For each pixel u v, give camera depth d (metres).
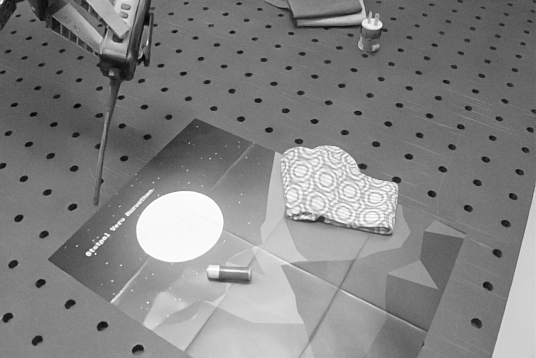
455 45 0.848
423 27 0.890
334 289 0.516
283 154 0.621
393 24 0.897
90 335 0.480
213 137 0.683
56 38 0.877
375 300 0.506
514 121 0.704
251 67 0.800
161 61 0.816
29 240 0.562
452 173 0.632
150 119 0.712
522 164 0.642
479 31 0.883
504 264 0.534
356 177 0.601
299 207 0.574
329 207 0.572
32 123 0.710
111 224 0.578
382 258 0.542
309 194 0.575
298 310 0.499
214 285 0.521
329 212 0.569
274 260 0.542
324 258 0.543
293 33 0.879
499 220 0.577
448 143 0.672
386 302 0.504
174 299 0.509
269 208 0.594
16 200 0.605
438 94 0.749
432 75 0.784
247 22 0.903
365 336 0.478
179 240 0.562
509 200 0.599
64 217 0.586
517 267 0.522
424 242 0.556
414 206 0.594
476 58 0.819
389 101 0.737
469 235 0.562
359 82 0.770
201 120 0.709
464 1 0.965
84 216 0.587
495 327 0.481
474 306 0.499
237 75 0.785
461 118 0.709
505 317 0.477
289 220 0.581
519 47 0.846
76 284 0.521
